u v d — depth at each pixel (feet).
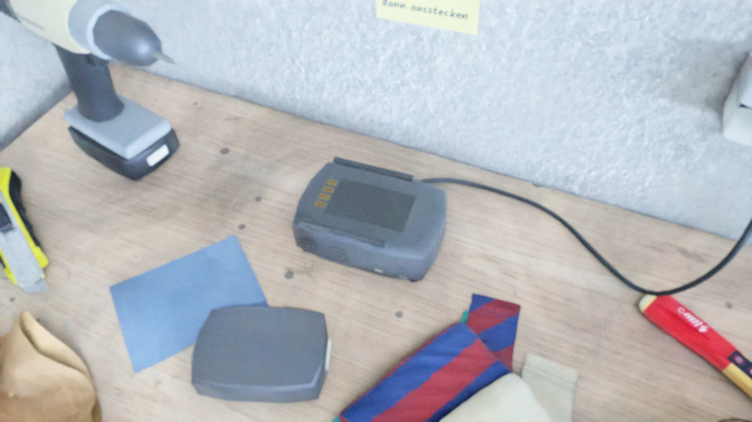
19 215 2.001
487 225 2.010
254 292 1.851
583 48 1.688
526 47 1.757
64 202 2.101
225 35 2.227
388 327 1.770
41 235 2.009
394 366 1.691
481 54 1.837
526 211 2.047
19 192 2.119
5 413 1.607
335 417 1.601
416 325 1.773
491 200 2.080
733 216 1.909
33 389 1.634
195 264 1.922
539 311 1.798
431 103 2.064
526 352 1.713
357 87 2.150
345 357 1.711
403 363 1.592
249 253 1.949
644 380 1.657
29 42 2.343
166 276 1.895
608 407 1.610
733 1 1.449
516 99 1.908
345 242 1.798
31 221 2.048
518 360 1.698
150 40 1.644
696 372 1.671
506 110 1.956
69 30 1.701
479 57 1.848
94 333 1.773
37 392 1.640
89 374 1.679
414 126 2.178
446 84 1.977
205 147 2.268
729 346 1.629
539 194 2.095
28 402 1.639
